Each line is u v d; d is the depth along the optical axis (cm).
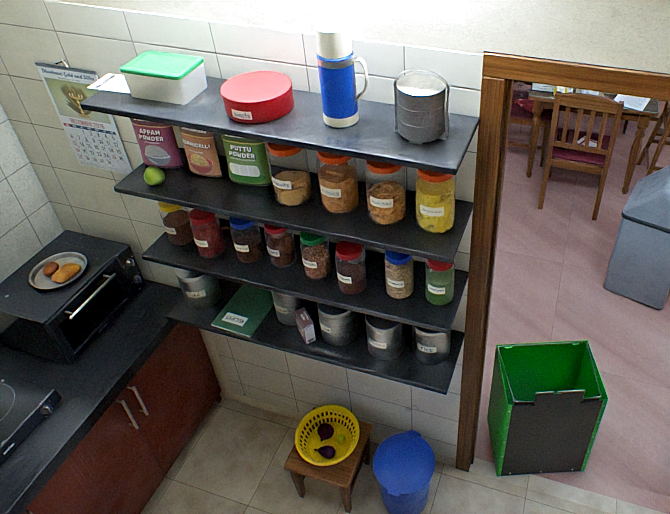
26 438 198.6
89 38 185.3
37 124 218.2
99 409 210.2
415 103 141.0
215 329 216.2
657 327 343.2
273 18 161.7
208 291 220.7
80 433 203.5
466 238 187.5
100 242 239.8
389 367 202.9
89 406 208.4
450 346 210.1
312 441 254.3
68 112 207.6
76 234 243.7
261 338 212.9
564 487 268.3
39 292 217.5
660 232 323.2
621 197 443.7
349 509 256.5
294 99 167.6
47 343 214.5
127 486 238.8
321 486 268.6
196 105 164.7
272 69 171.1
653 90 140.8
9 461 192.2
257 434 289.0
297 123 156.7
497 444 265.5
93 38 184.8
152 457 251.7
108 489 227.8
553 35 141.1
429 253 159.5
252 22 164.5
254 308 223.3
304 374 266.4
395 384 249.0
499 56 147.4
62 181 234.6
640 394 307.3
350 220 170.7
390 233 166.0
